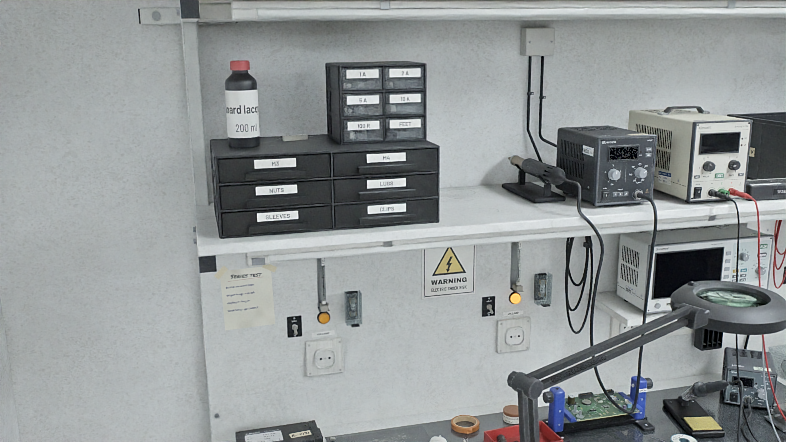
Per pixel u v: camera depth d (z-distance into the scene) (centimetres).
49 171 151.7
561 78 175.0
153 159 156.2
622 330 185.2
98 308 160.2
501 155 175.5
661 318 113.6
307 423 164.1
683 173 152.4
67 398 162.8
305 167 136.8
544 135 177.1
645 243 165.4
